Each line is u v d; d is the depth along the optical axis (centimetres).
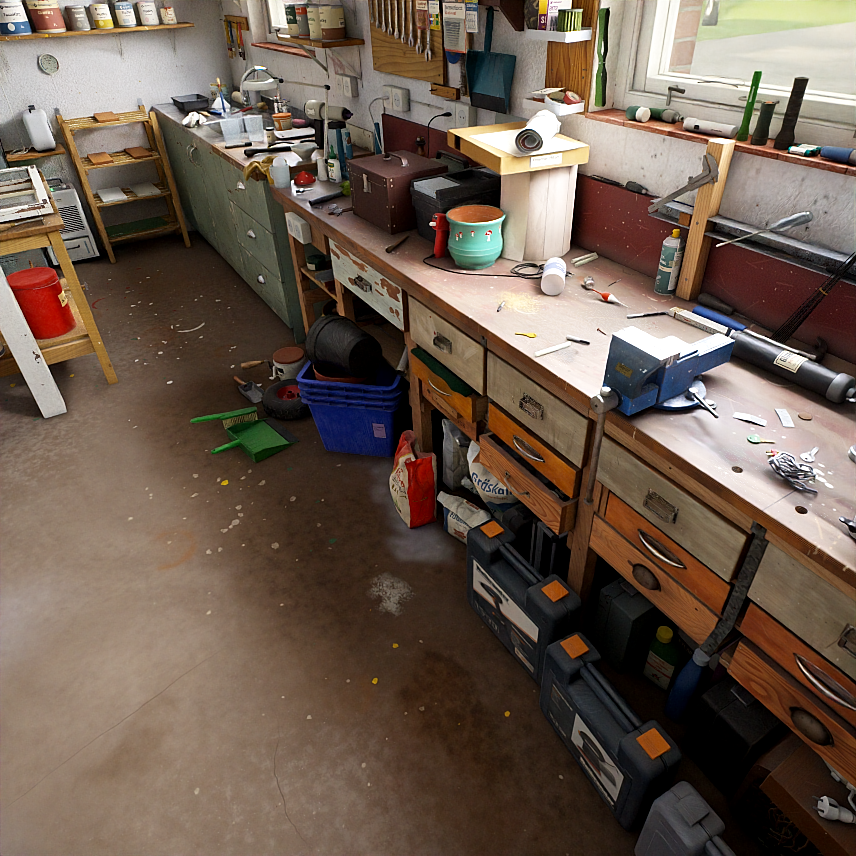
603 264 190.5
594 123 183.4
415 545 217.9
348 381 237.6
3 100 395.2
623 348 122.3
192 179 415.4
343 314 257.6
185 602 201.4
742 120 147.0
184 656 185.5
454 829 146.1
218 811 150.9
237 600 201.3
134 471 255.5
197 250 457.4
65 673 182.2
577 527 160.8
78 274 427.8
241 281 408.9
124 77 422.0
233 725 168.0
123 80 422.5
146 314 373.7
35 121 389.8
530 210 185.3
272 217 295.9
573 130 191.3
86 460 262.4
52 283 286.3
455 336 176.3
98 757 162.3
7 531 230.0
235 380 309.9
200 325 359.7
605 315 163.3
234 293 394.0
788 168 140.4
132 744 164.7
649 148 170.0
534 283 180.9
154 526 229.6
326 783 155.2
